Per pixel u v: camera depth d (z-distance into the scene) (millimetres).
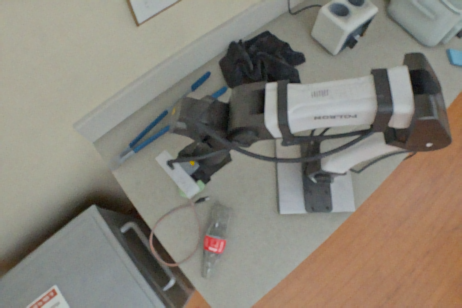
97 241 729
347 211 677
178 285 940
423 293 1406
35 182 725
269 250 662
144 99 762
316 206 668
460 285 1406
